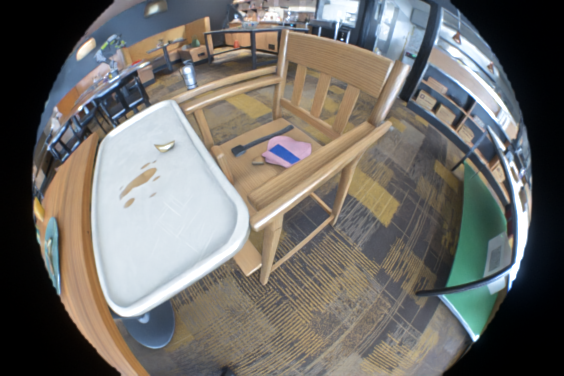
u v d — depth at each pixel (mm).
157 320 541
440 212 1015
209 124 1492
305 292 738
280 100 531
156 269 135
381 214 1005
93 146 301
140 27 1941
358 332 596
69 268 97
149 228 161
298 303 704
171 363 404
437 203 1066
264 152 475
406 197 1091
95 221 142
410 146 1473
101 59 595
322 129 459
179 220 171
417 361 370
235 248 149
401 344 501
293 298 719
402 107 2063
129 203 176
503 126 670
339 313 668
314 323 642
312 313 673
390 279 757
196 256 150
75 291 78
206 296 692
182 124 269
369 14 1604
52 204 151
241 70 2494
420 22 2062
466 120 1419
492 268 386
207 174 211
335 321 644
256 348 555
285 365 501
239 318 644
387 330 578
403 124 1734
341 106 373
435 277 722
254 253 562
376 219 984
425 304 628
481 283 251
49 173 1033
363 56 250
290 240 899
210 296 695
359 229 944
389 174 1216
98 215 154
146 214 171
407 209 1030
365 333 588
